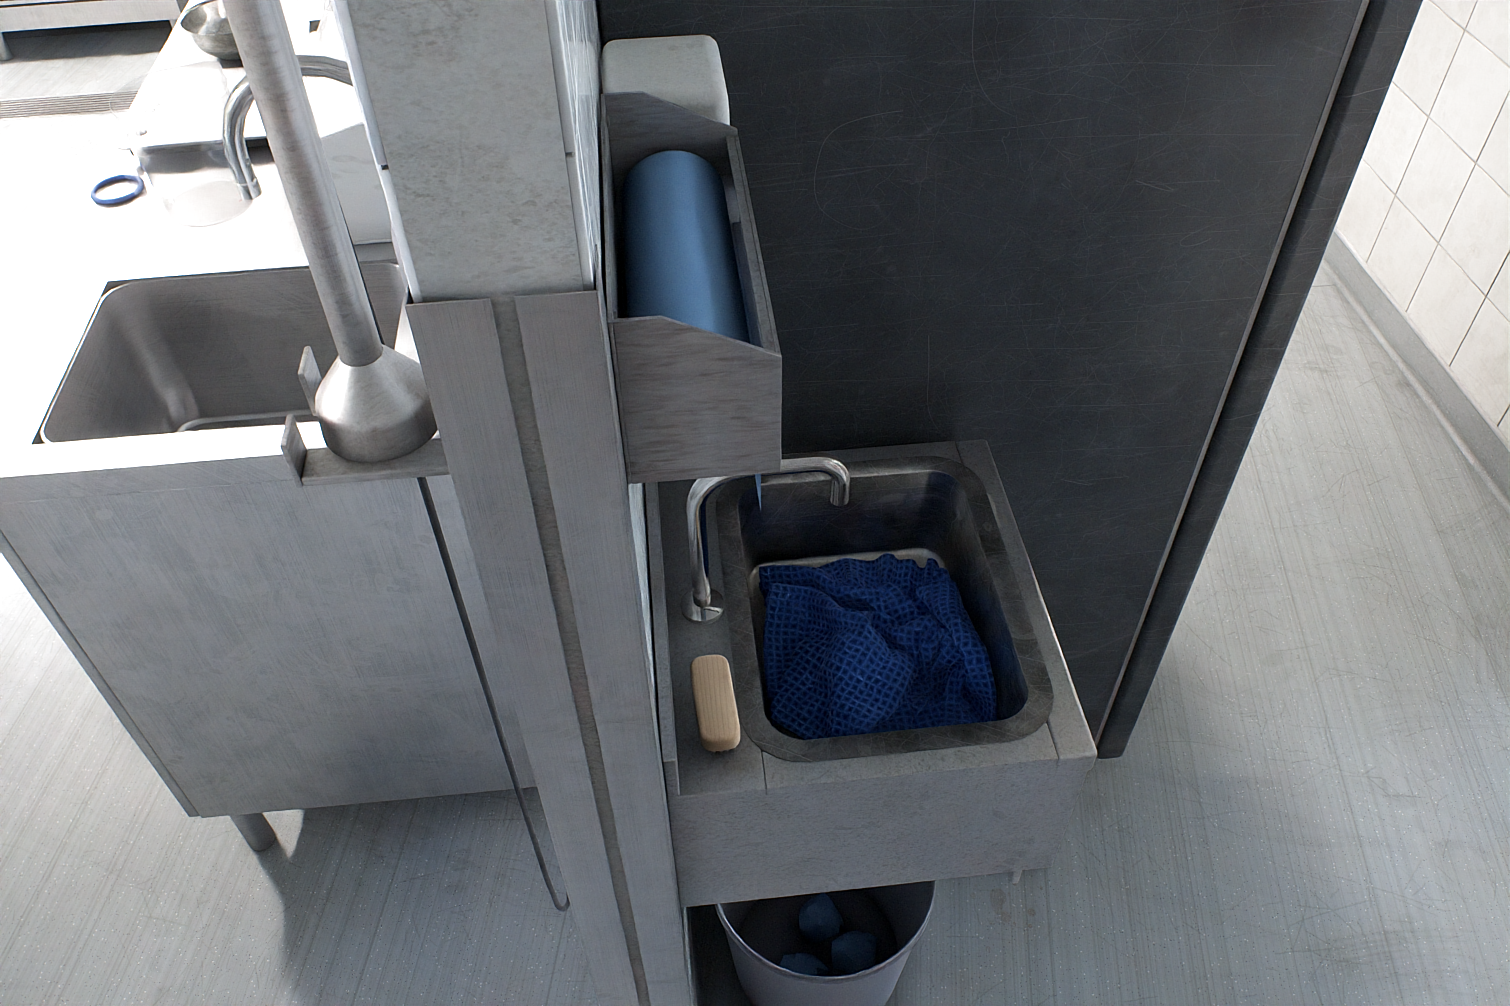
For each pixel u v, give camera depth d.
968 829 1.131
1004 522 1.249
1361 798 1.995
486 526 0.695
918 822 1.109
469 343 0.598
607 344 0.632
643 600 0.943
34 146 3.578
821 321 1.258
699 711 1.048
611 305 0.662
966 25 1.037
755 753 1.056
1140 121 1.125
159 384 1.638
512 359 0.617
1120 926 1.844
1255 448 2.598
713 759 1.052
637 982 1.218
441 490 1.370
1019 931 1.841
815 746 1.060
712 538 1.237
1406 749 2.061
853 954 1.756
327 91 1.627
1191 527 1.577
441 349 0.599
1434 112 2.592
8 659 2.220
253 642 1.529
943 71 1.067
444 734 1.726
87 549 1.375
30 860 1.932
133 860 1.932
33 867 1.923
